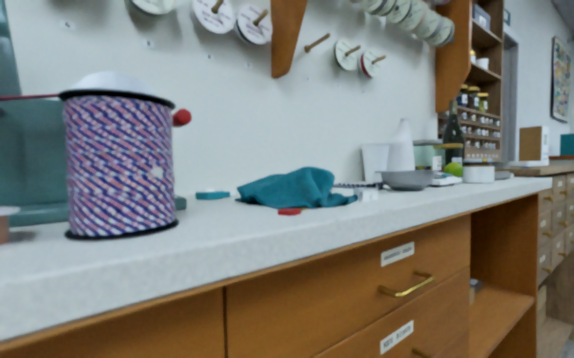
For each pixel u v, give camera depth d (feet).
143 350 0.682
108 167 0.708
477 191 1.738
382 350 1.300
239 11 1.894
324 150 2.587
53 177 1.089
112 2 1.560
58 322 0.507
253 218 0.985
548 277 5.146
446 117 4.187
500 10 5.596
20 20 1.340
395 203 1.288
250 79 2.103
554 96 10.893
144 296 0.592
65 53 1.442
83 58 1.487
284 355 0.949
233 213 1.093
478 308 2.822
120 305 0.565
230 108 2.012
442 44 3.443
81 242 0.693
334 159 2.670
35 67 1.374
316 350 1.041
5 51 1.003
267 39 2.023
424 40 3.384
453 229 1.735
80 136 0.703
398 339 1.381
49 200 1.083
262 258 0.770
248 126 2.104
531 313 3.086
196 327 0.761
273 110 2.236
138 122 0.741
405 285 1.409
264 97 2.182
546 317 5.138
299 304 0.984
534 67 9.498
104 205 0.709
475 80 5.687
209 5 1.775
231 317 0.825
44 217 0.918
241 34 1.954
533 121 9.629
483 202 1.769
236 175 2.054
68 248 0.643
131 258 0.578
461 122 4.521
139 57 1.648
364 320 1.212
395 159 2.808
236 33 2.023
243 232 0.781
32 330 0.486
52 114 1.082
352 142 2.821
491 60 5.742
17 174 1.028
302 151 2.428
